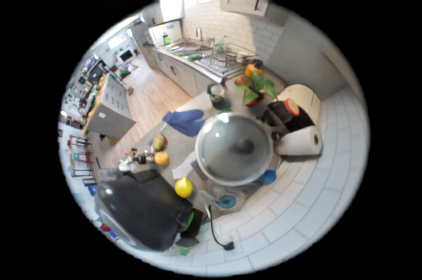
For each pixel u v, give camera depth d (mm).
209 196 309
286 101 268
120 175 213
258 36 342
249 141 185
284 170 326
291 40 188
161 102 1464
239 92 480
